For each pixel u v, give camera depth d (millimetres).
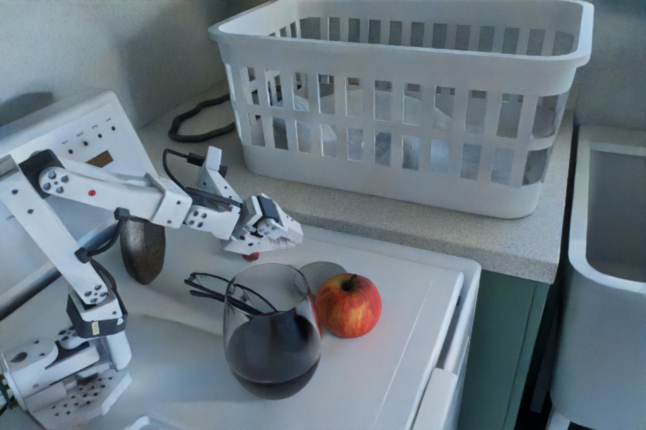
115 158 854
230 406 536
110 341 528
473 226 833
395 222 851
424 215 865
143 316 652
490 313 864
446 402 535
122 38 1124
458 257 765
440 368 616
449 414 696
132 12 1136
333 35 1365
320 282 677
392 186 891
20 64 923
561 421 992
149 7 1179
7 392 561
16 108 932
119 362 545
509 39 1205
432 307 649
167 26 1244
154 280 710
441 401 535
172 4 1245
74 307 514
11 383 483
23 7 909
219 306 662
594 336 829
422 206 888
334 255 744
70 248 460
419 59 739
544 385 1534
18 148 722
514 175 794
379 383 553
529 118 738
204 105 1300
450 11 1058
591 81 1182
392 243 799
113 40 1103
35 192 424
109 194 461
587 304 809
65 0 981
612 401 887
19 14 904
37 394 513
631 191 1219
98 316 503
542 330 1569
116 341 532
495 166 837
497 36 1045
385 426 512
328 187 949
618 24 1108
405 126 820
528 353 874
